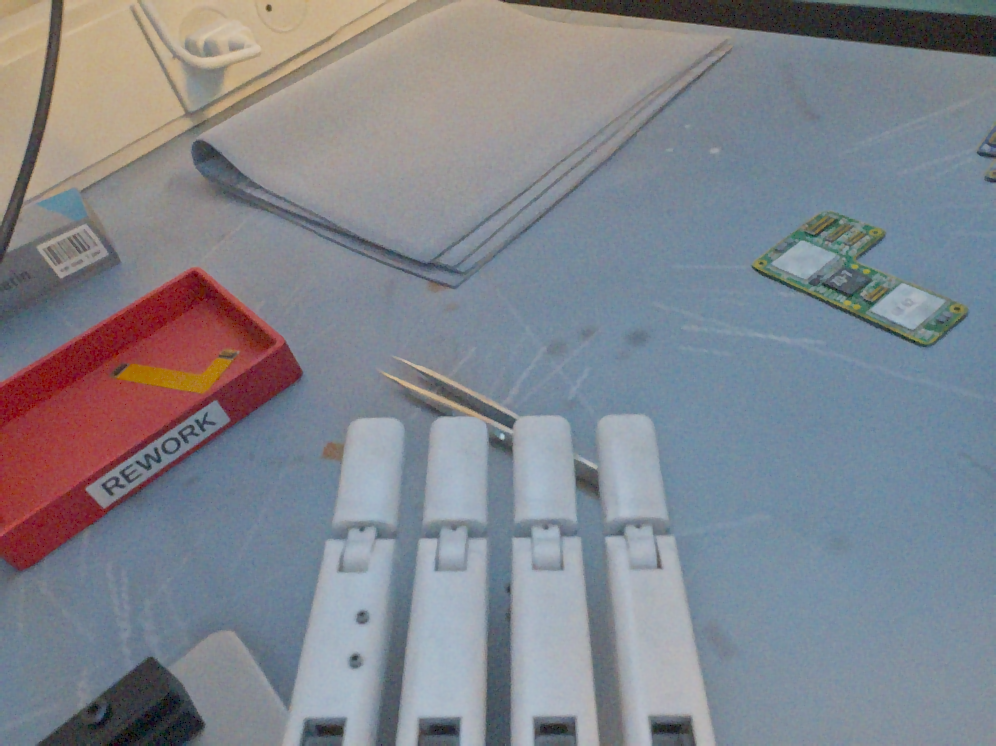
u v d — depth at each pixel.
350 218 0.364
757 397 0.241
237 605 0.230
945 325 0.242
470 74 0.453
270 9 0.514
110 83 0.467
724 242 0.299
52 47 0.327
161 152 0.497
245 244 0.385
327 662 0.146
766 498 0.215
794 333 0.257
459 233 0.333
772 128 0.349
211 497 0.265
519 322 0.293
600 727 0.182
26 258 0.377
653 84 0.389
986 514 0.197
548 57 0.447
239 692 0.196
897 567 0.192
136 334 0.339
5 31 0.434
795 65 0.385
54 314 0.380
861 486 0.211
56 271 0.387
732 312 0.270
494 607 0.210
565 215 0.338
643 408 0.249
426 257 0.326
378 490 0.175
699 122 0.368
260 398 0.291
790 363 0.248
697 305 0.277
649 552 0.165
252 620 0.225
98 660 0.228
